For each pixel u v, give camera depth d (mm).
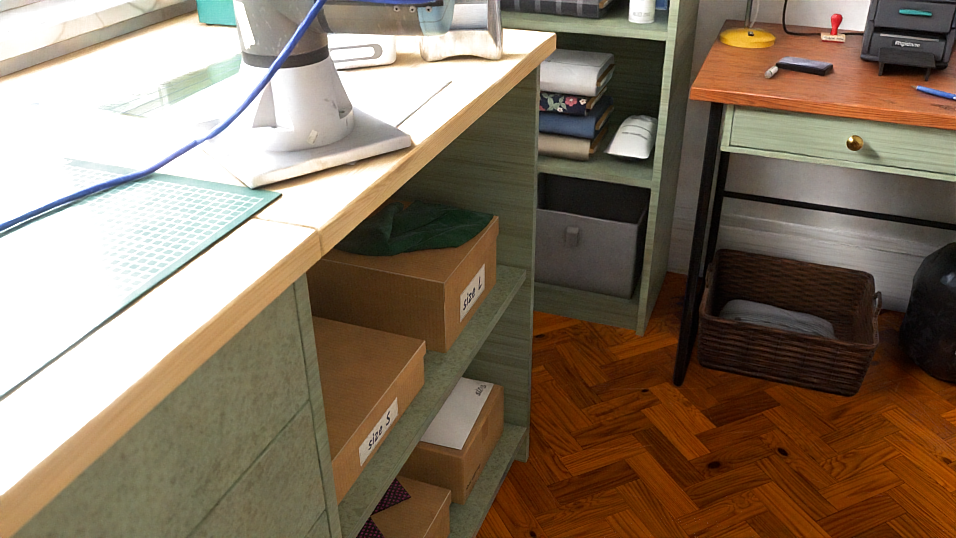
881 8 1644
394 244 1269
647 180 1941
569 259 2142
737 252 2216
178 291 629
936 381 1973
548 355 2080
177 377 569
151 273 648
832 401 1912
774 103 1513
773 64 1686
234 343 661
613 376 2003
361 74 1118
